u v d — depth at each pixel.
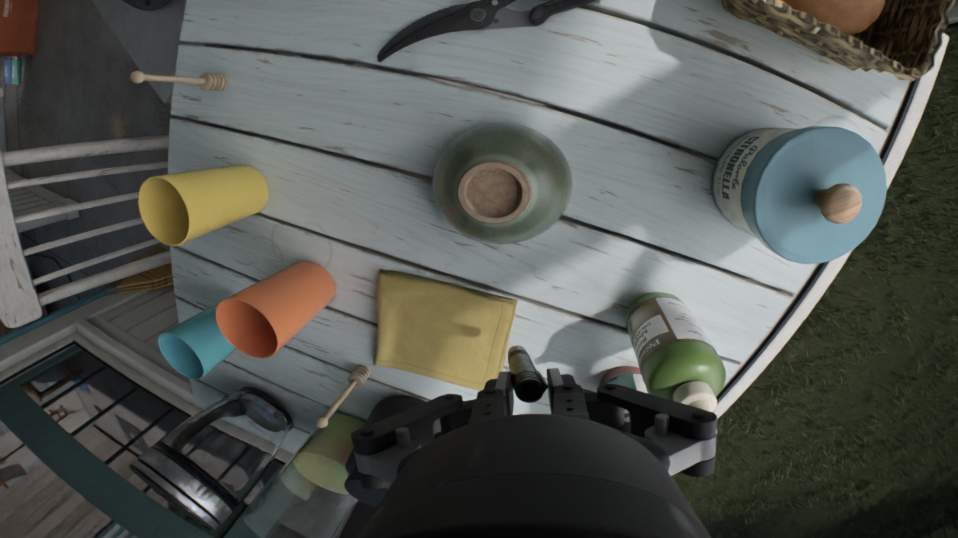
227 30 0.323
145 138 0.616
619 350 0.370
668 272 0.327
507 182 0.282
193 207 0.286
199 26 0.327
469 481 0.056
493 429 0.077
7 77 1.338
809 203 0.202
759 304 0.317
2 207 0.401
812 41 0.198
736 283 0.315
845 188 0.174
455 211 0.306
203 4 0.316
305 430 0.553
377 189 0.359
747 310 0.322
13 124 1.502
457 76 0.302
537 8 0.252
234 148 0.377
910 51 0.163
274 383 0.526
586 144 0.301
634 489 0.052
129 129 1.291
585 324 0.367
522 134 0.283
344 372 0.471
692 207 0.300
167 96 0.486
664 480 0.061
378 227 0.375
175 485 0.338
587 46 0.269
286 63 0.327
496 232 0.306
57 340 0.837
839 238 0.204
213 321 0.399
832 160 0.187
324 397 0.504
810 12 0.181
